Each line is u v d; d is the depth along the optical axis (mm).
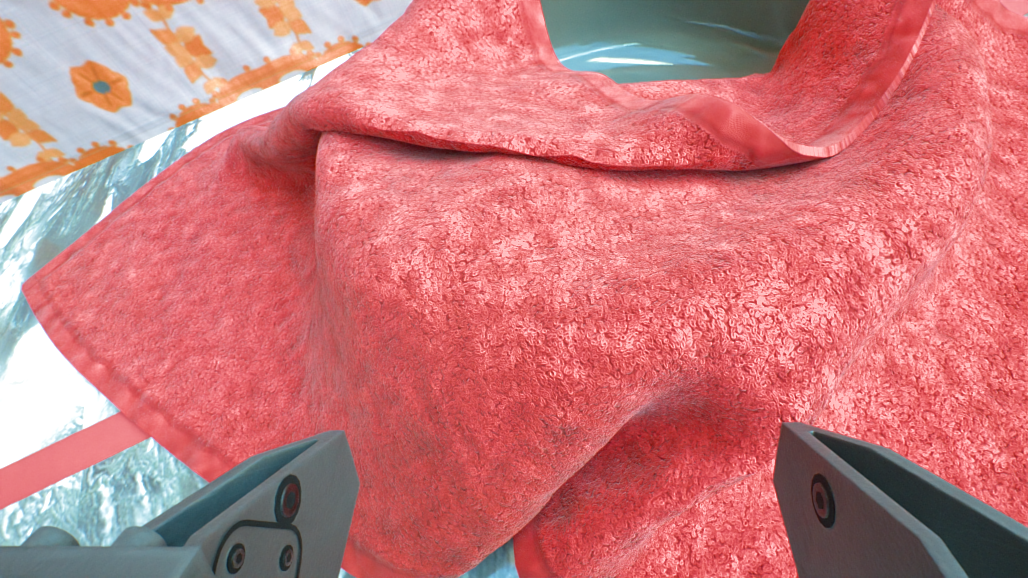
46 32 320
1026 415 186
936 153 164
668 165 188
